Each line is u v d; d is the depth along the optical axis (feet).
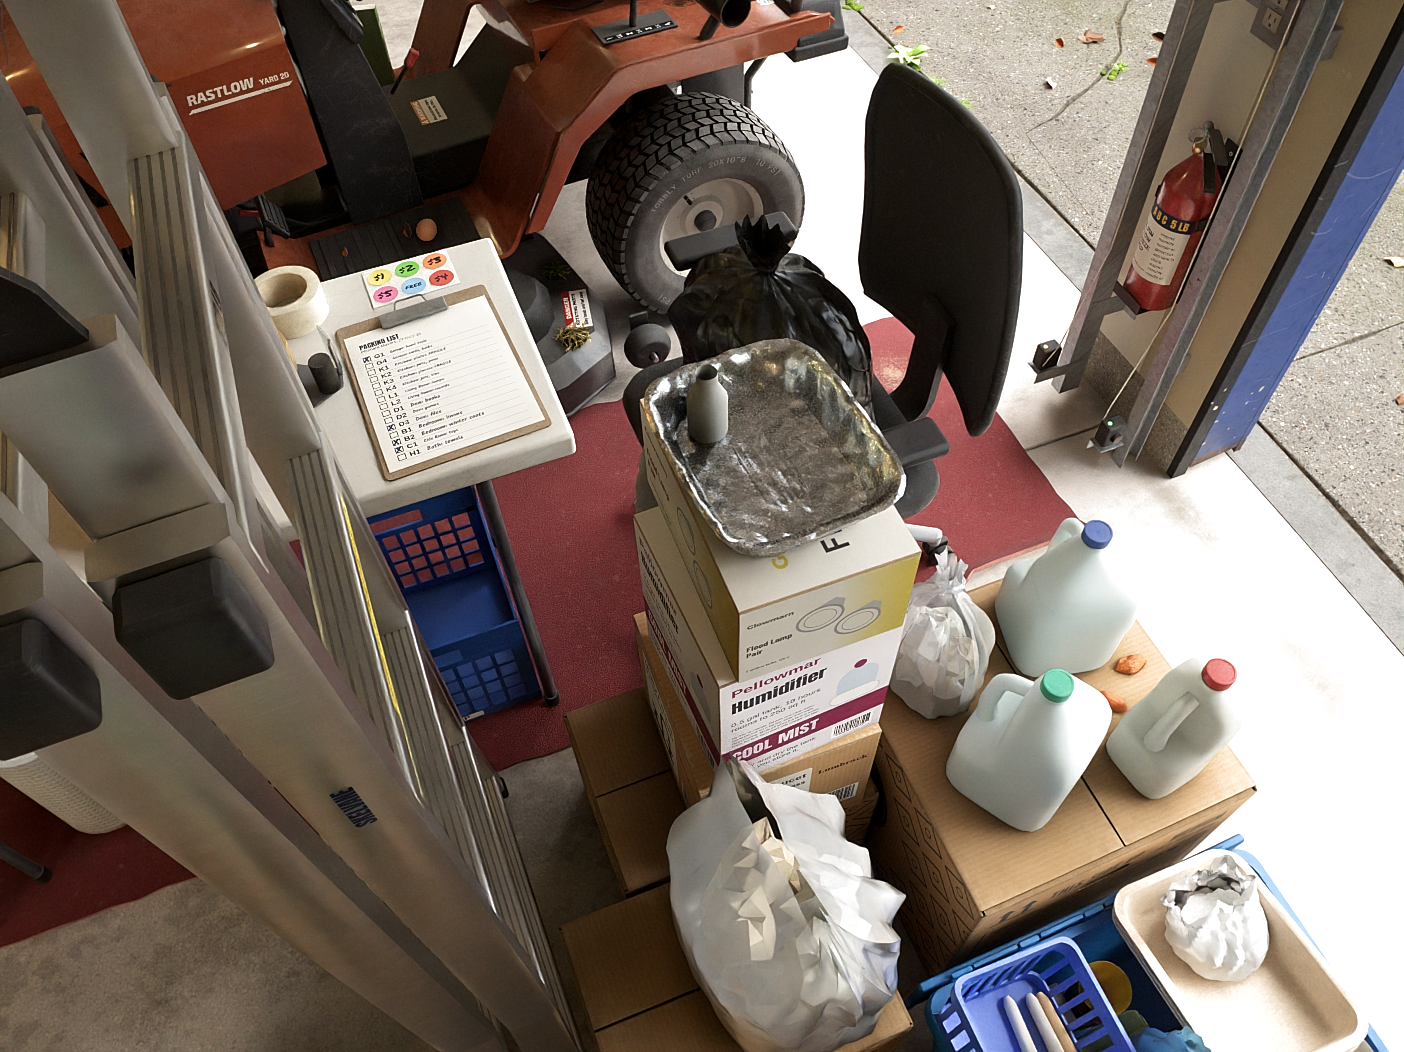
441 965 3.489
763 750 4.070
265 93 6.276
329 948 2.672
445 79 7.954
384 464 4.411
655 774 5.108
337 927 2.587
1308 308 6.283
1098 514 7.239
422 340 4.858
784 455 3.457
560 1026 4.164
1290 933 4.354
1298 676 6.447
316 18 6.234
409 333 4.889
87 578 1.387
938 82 10.508
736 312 4.903
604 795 5.059
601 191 7.569
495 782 5.505
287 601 1.668
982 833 4.556
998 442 7.616
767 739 4.000
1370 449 7.554
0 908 5.680
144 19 5.828
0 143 1.985
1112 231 6.617
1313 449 7.562
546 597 6.887
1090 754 4.144
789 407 3.583
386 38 11.367
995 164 4.411
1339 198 5.496
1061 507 7.250
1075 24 11.295
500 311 4.985
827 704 3.982
